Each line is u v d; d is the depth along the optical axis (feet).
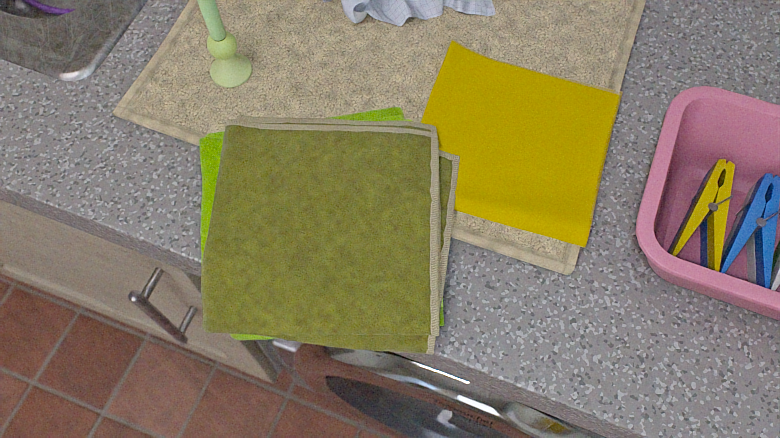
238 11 1.708
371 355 2.241
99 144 1.556
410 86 1.606
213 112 1.577
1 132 1.571
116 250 2.291
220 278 1.358
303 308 1.337
